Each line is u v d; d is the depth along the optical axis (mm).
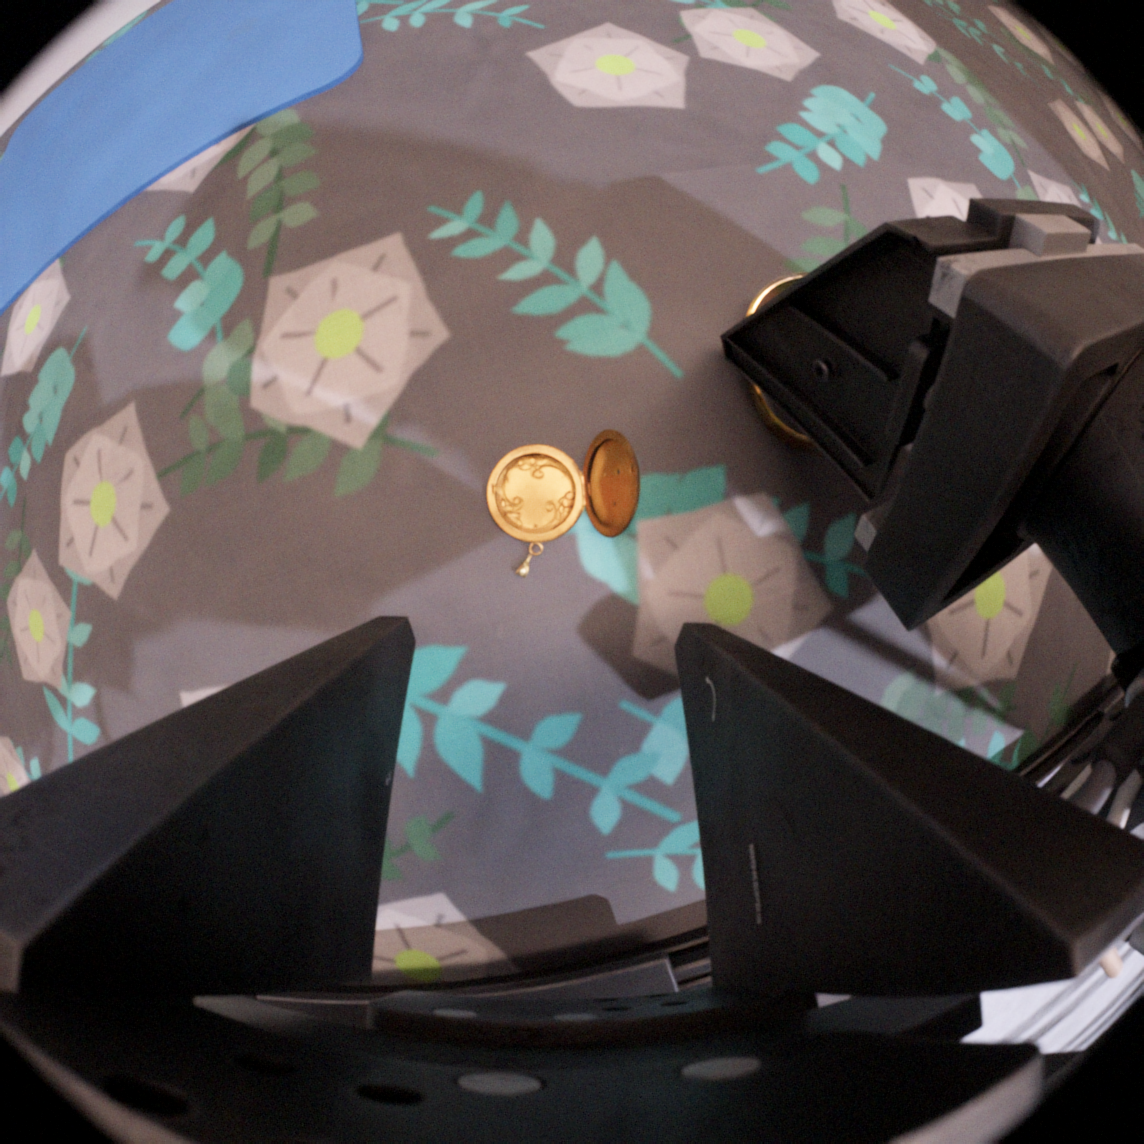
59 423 164
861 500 161
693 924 169
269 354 162
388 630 92
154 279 161
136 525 165
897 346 81
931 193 154
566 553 163
